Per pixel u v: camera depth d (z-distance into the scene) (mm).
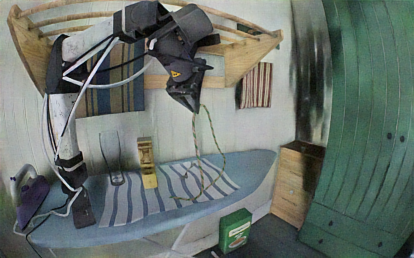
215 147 925
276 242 1037
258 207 1339
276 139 1266
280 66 1150
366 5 359
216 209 432
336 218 703
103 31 234
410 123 297
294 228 1152
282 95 1216
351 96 630
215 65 830
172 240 878
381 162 473
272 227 1227
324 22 947
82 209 326
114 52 467
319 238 791
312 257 770
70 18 241
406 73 278
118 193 454
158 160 751
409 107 296
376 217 436
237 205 1151
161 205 421
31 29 173
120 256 683
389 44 330
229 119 945
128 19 226
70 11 379
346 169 682
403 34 214
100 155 593
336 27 599
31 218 201
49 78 224
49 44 319
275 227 1219
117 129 623
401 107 347
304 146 1223
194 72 322
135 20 222
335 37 628
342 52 619
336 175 742
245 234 1031
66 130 278
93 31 232
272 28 1042
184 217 381
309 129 1311
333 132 759
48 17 318
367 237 449
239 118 988
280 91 1192
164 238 841
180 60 267
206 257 961
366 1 344
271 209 1397
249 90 927
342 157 709
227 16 398
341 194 698
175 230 876
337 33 608
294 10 1164
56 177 473
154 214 381
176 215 385
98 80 460
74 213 299
